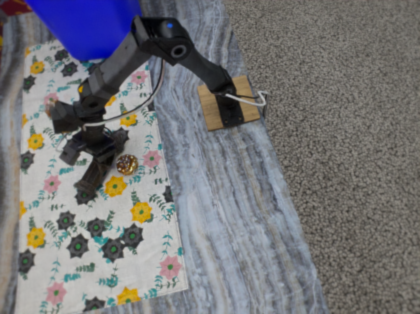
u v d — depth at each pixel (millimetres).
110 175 973
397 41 2100
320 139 1838
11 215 941
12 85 1151
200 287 827
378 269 1528
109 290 836
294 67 2059
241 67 1111
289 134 1864
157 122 1041
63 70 1160
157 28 693
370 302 1470
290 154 1811
